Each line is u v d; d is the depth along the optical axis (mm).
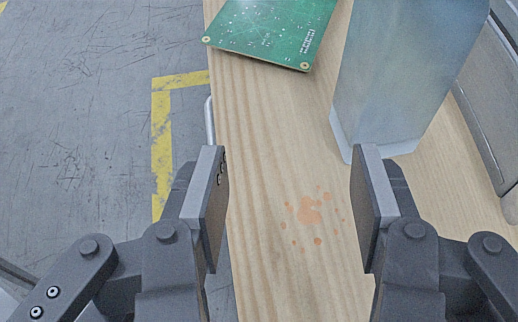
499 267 72
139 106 1428
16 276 686
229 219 246
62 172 1287
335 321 213
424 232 82
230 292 1083
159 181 1267
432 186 256
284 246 237
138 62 1548
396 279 74
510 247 77
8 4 1877
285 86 301
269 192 255
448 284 80
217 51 322
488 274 71
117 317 90
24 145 1349
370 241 96
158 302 66
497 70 231
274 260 232
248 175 262
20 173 1285
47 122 1402
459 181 257
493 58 233
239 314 216
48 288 74
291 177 261
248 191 256
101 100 1449
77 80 1509
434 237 82
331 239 239
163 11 1717
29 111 1434
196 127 1375
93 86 1488
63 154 1325
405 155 269
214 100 295
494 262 74
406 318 60
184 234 88
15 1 1883
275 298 220
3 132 1384
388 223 92
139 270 85
